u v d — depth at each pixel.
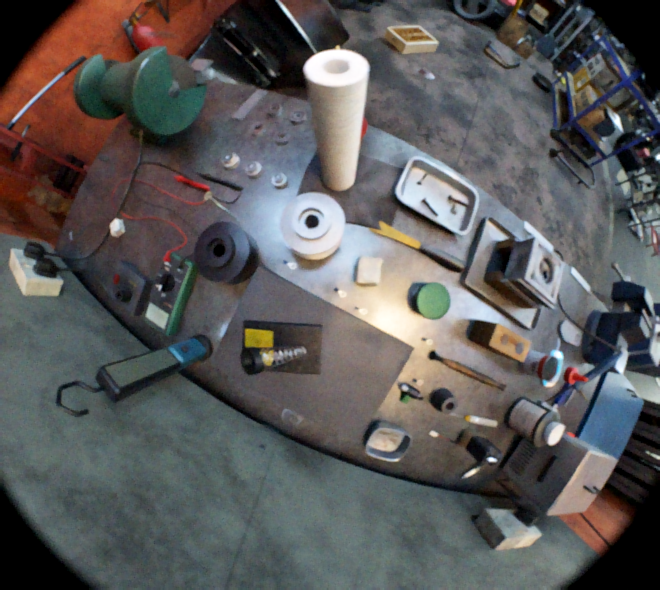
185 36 0.731
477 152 1.351
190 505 0.153
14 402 0.088
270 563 0.127
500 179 1.345
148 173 0.419
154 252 0.412
